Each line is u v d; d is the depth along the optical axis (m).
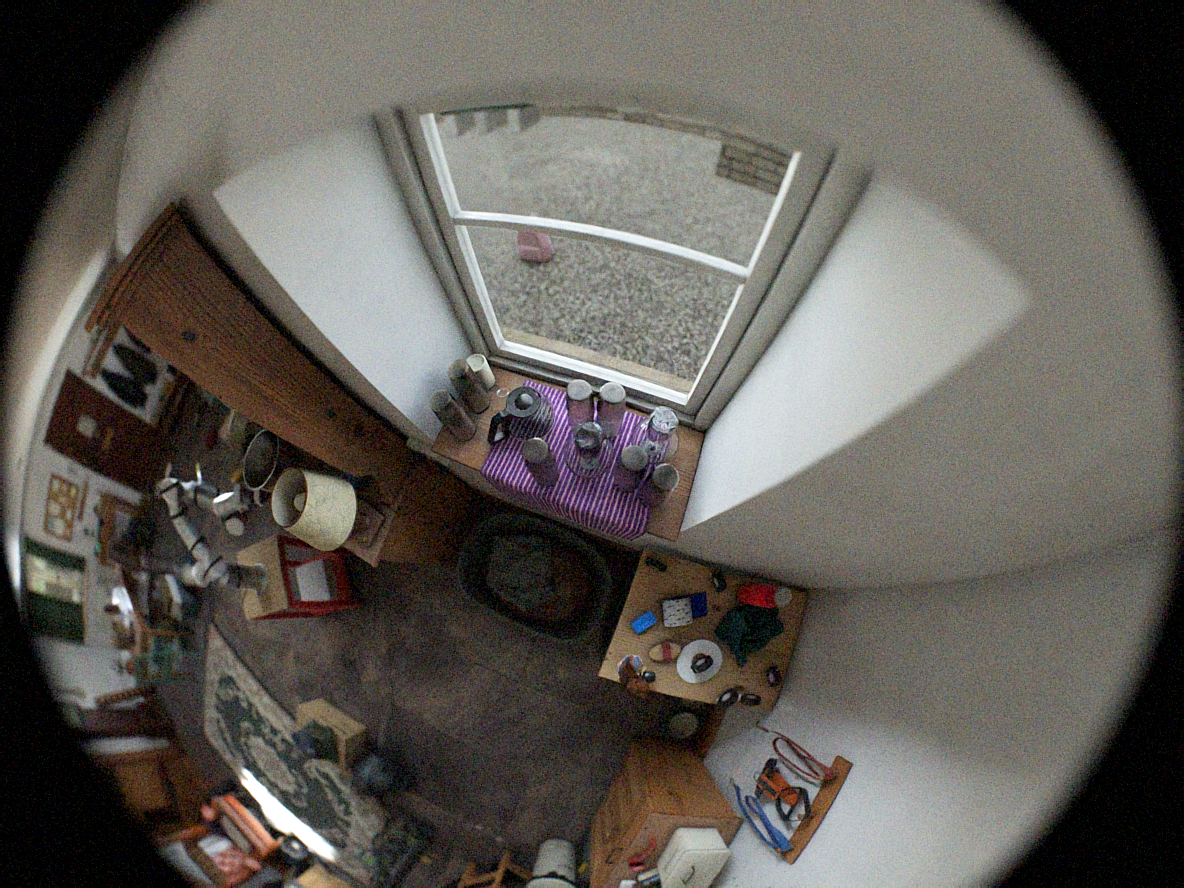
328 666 1.531
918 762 0.304
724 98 0.087
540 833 1.166
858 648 0.784
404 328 0.713
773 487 0.422
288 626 1.600
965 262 0.120
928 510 0.301
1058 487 0.125
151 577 1.135
